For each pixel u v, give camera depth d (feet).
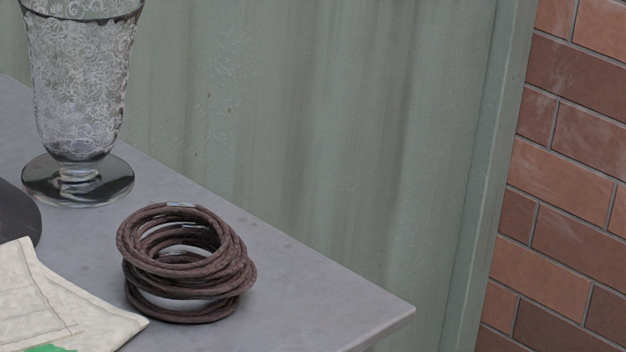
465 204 6.194
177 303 2.563
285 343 2.473
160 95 4.235
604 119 5.715
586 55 5.682
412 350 6.355
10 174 2.982
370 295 2.657
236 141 4.639
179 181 3.030
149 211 2.586
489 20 5.678
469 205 6.178
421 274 6.112
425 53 5.489
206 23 4.376
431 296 6.282
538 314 6.331
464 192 6.122
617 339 6.023
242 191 4.782
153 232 2.623
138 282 2.532
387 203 5.615
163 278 2.468
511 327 6.484
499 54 5.779
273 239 2.828
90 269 2.645
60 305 2.477
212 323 2.511
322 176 5.241
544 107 5.934
